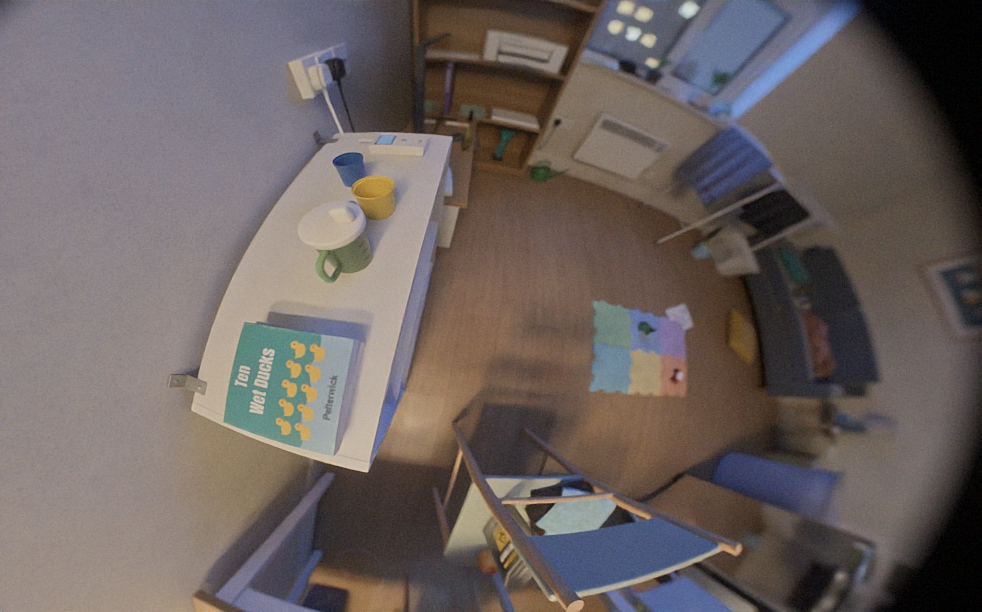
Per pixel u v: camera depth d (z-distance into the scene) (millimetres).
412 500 789
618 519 686
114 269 127
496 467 829
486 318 1020
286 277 280
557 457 575
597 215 1223
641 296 1052
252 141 232
